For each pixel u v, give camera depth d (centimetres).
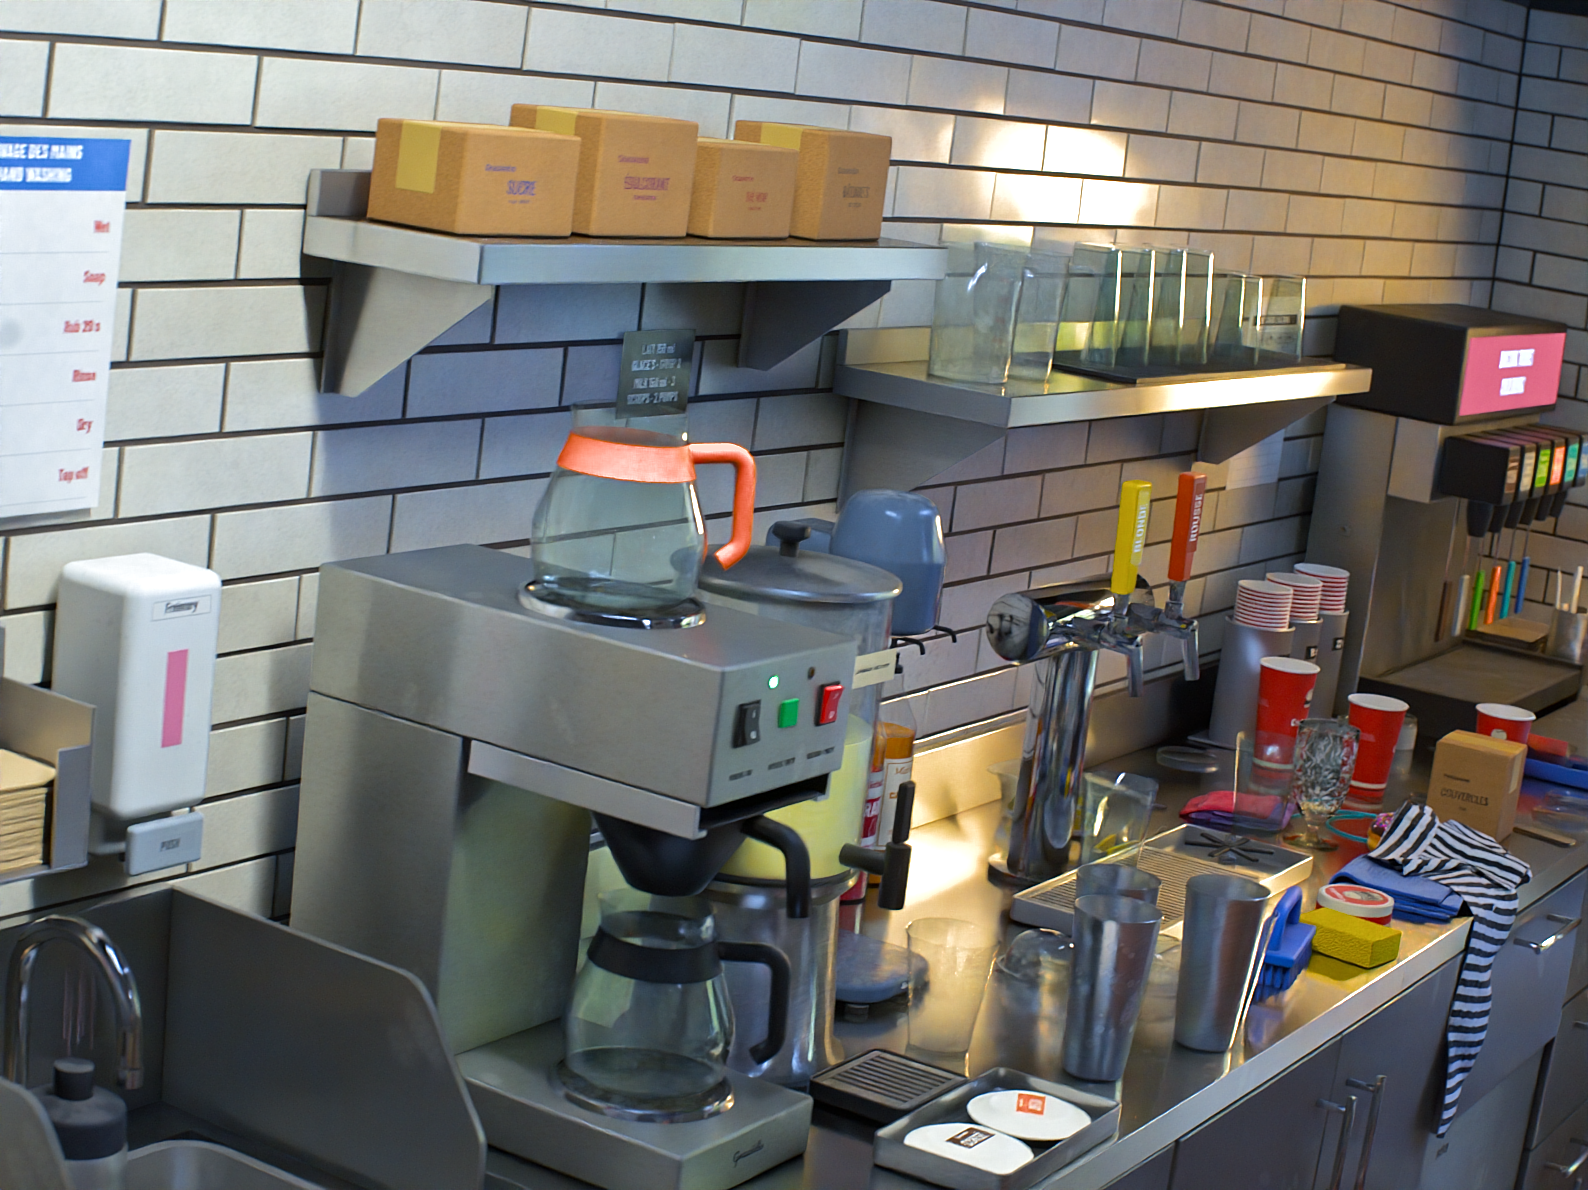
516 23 263.3
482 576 247.4
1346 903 337.1
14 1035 222.3
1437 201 493.2
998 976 304.9
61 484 223.3
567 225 248.4
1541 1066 406.3
